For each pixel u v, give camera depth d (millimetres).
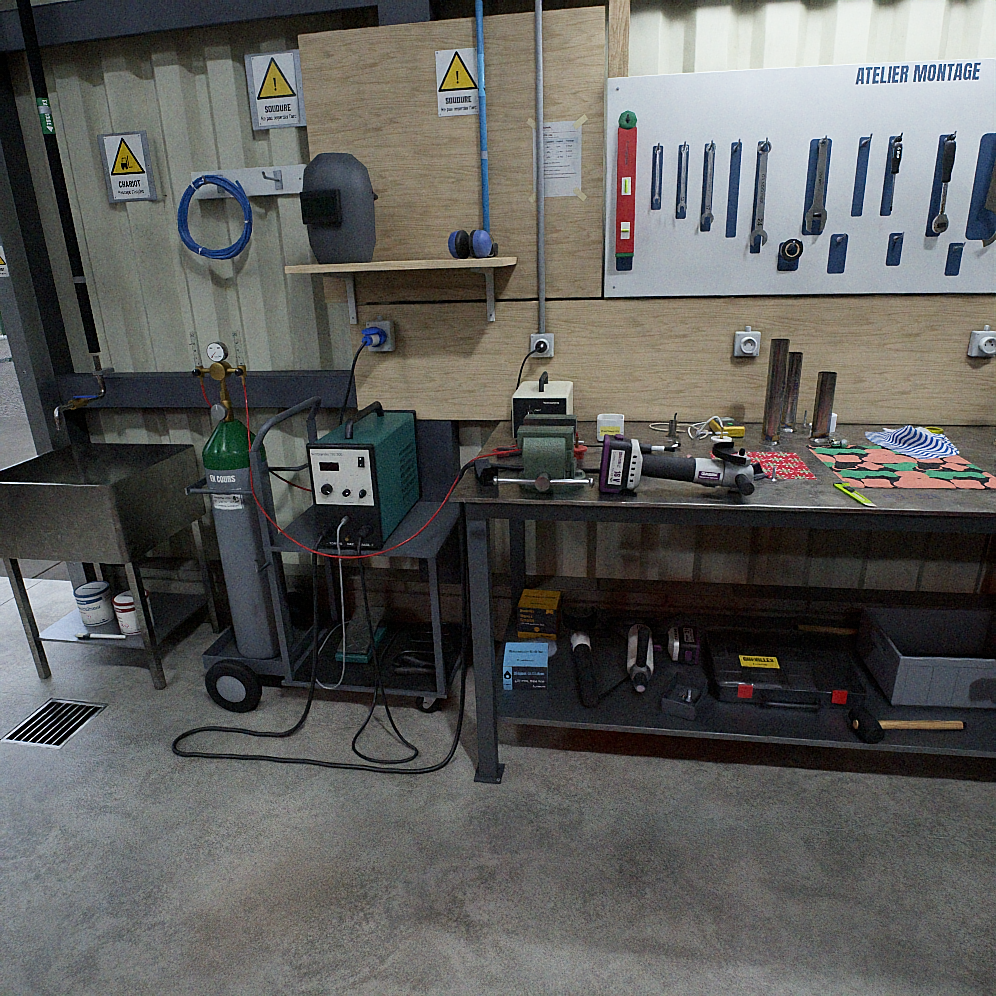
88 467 2758
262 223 2470
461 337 2337
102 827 1887
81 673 2614
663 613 2533
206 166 2441
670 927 1559
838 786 1947
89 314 2488
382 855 1779
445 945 1537
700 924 1563
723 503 1581
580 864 1733
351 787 2014
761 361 2201
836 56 1989
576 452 1931
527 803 1934
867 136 1924
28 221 2562
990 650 2129
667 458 1648
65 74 2373
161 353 2681
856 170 1958
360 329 2386
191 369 2725
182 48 2298
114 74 2346
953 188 1931
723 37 2021
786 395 2121
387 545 2135
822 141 1947
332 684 2309
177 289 2620
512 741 2184
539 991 1431
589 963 1485
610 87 1991
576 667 2171
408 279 2299
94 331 2514
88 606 2576
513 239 2201
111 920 1612
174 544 3001
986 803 1858
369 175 2206
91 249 2581
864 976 1428
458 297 2293
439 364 2382
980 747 1799
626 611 2556
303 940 1557
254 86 2285
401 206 2222
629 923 1573
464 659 2070
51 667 2658
